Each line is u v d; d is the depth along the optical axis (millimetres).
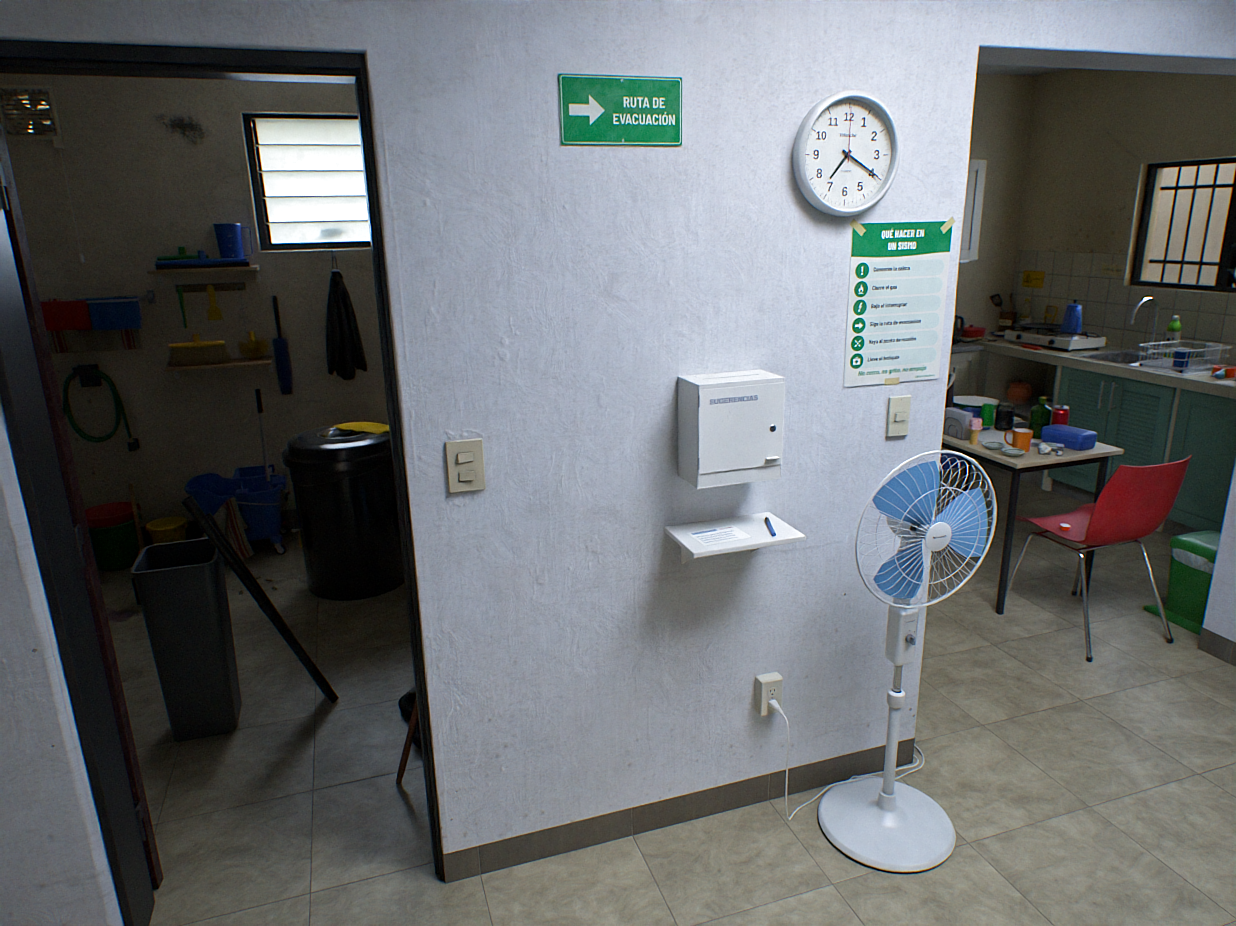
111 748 2064
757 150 2053
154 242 4413
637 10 1875
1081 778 2698
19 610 1793
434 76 1778
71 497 1989
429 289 1889
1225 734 2907
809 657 2529
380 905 2255
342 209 4727
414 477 1993
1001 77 5776
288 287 4678
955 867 2343
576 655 2266
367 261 4775
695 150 2003
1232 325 4758
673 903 2241
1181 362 4611
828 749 2654
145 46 1615
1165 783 2667
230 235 4397
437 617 2107
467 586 2111
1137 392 4749
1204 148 4800
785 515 2364
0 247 1728
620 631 2291
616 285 2028
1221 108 4686
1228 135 4666
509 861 2373
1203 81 4765
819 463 2356
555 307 1994
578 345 2038
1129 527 3373
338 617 3917
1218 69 2624
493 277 1928
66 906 1996
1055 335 5417
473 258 1902
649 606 2299
